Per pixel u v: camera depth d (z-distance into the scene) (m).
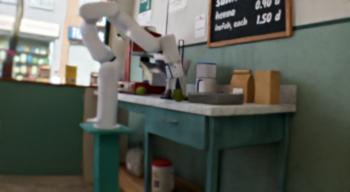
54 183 2.047
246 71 1.597
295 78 1.464
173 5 2.562
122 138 2.488
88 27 1.348
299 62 1.458
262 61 1.663
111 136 1.259
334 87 1.277
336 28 1.309
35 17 12.142
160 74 1.955
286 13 1.538
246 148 1.662
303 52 1.446
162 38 1.371
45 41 13.480
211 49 2.055
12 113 1.929
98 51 1.312
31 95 2.045
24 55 11.945
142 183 1.897
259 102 1.435
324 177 1.231
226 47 1.930
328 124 1.271
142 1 3.127
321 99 1.323
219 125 1.136
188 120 1.221
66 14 13.109
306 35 1.444
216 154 1.112
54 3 12.768
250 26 1.758
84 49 13.626
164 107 1.371
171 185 1.776
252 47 1.741
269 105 1.341
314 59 1.388
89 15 1.280
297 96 1.438
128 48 2.142
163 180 1.742
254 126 1.290
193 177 2.024
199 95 1.343
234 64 1.847
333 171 1.201
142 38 1.312
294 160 1.385
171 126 1.322
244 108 1.202
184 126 1.239
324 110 1.300
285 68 1.525
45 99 2.113
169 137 1.325
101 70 1.289
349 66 1.230
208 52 2.078
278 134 1.391
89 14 1.280
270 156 1.512
